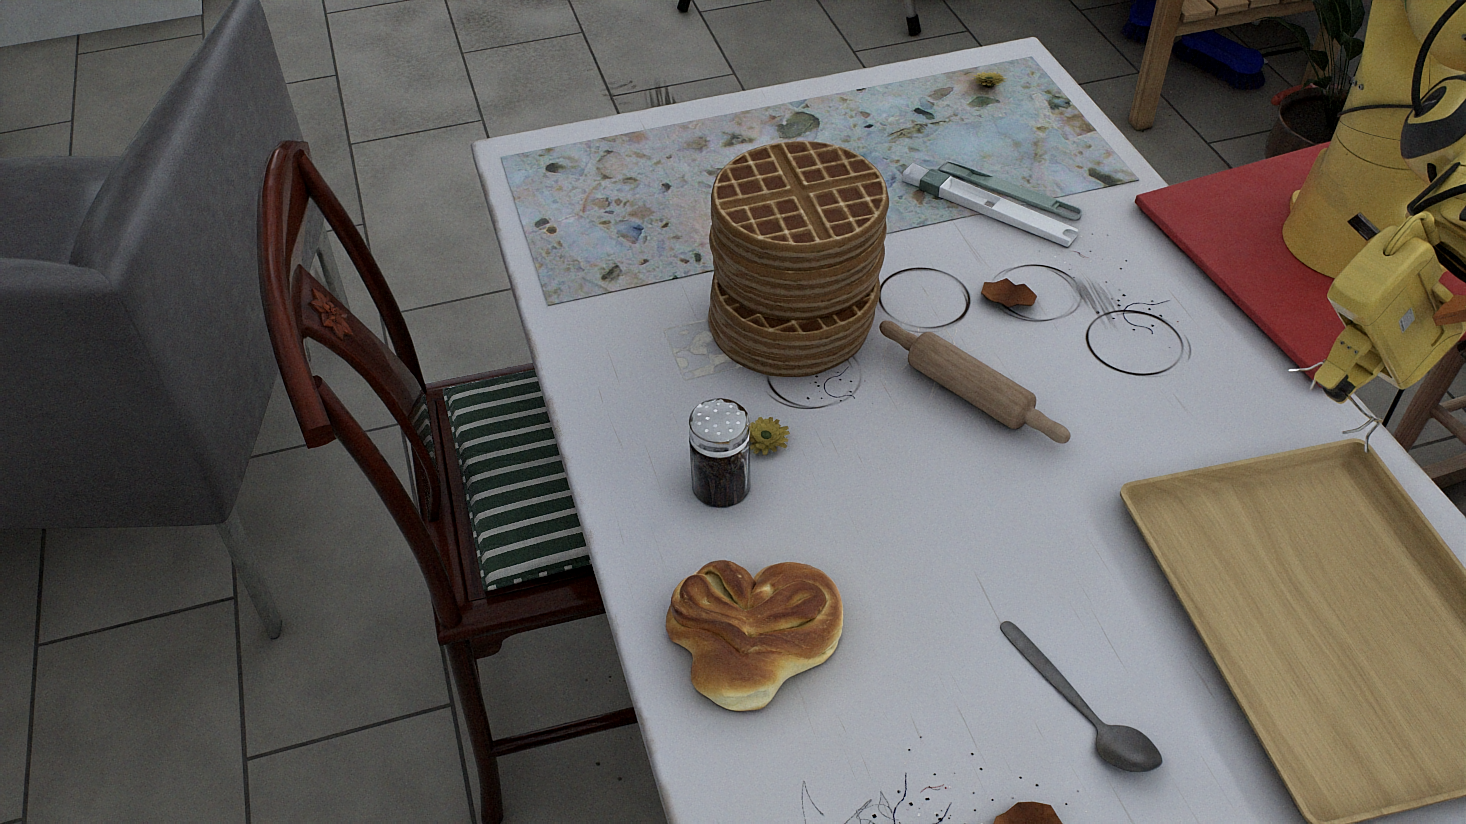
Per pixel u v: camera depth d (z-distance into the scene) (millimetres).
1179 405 1348
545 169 1645
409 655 2009
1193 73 3076
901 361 1400
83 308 1521
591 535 1246
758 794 1060
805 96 1750
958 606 1182
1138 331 1425
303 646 2024
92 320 1532
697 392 1374
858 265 1291
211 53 1843
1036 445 1314
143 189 1628
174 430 1665
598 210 1586
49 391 1604
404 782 1863
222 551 2154
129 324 1545
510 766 1877
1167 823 1037
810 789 1062
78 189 2008
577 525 1563
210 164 1762
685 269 1507
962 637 1159
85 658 2016
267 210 1343
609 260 1521
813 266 1271
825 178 1317
